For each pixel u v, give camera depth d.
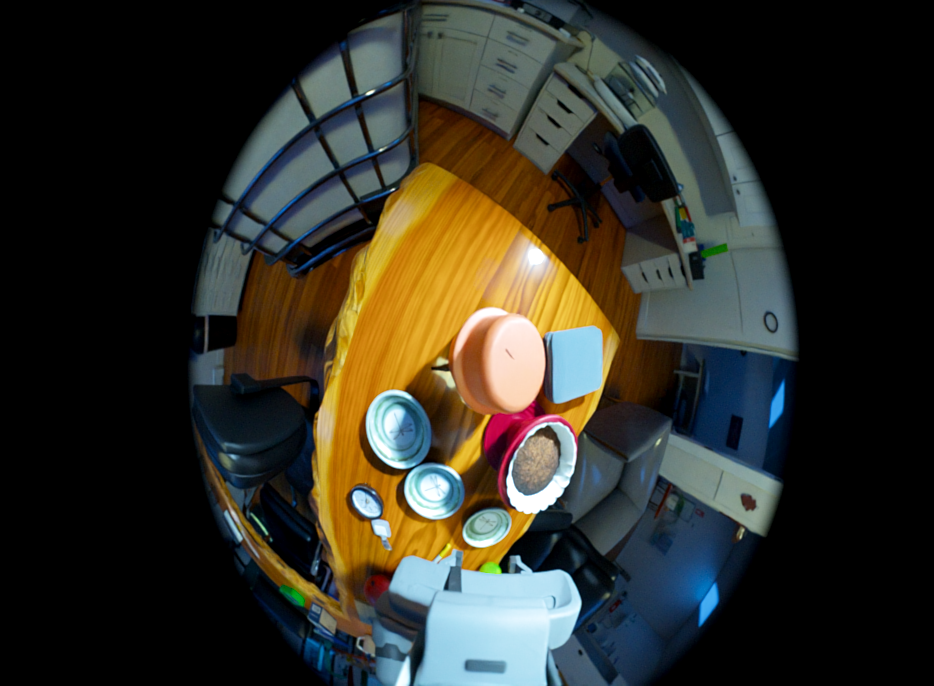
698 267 0.633
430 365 0.227
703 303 0.737
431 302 0.218
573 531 0.512
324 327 0.714
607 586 0.271
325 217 0.411
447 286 0.222
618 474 0.871
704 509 1.209
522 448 0.196
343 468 0.194
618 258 1.338
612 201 1.221
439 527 0.253
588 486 0.798
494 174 0.918
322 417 0.178
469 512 0.267
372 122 0.199
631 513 0.740
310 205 0.296
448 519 0.257
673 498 1.005
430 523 0.248
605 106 0.328
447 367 0.217
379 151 0.298
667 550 1.474
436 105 0.674
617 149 0.474
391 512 0.224
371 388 0.204
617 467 0.845
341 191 0.361
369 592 0.157
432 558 0.256
